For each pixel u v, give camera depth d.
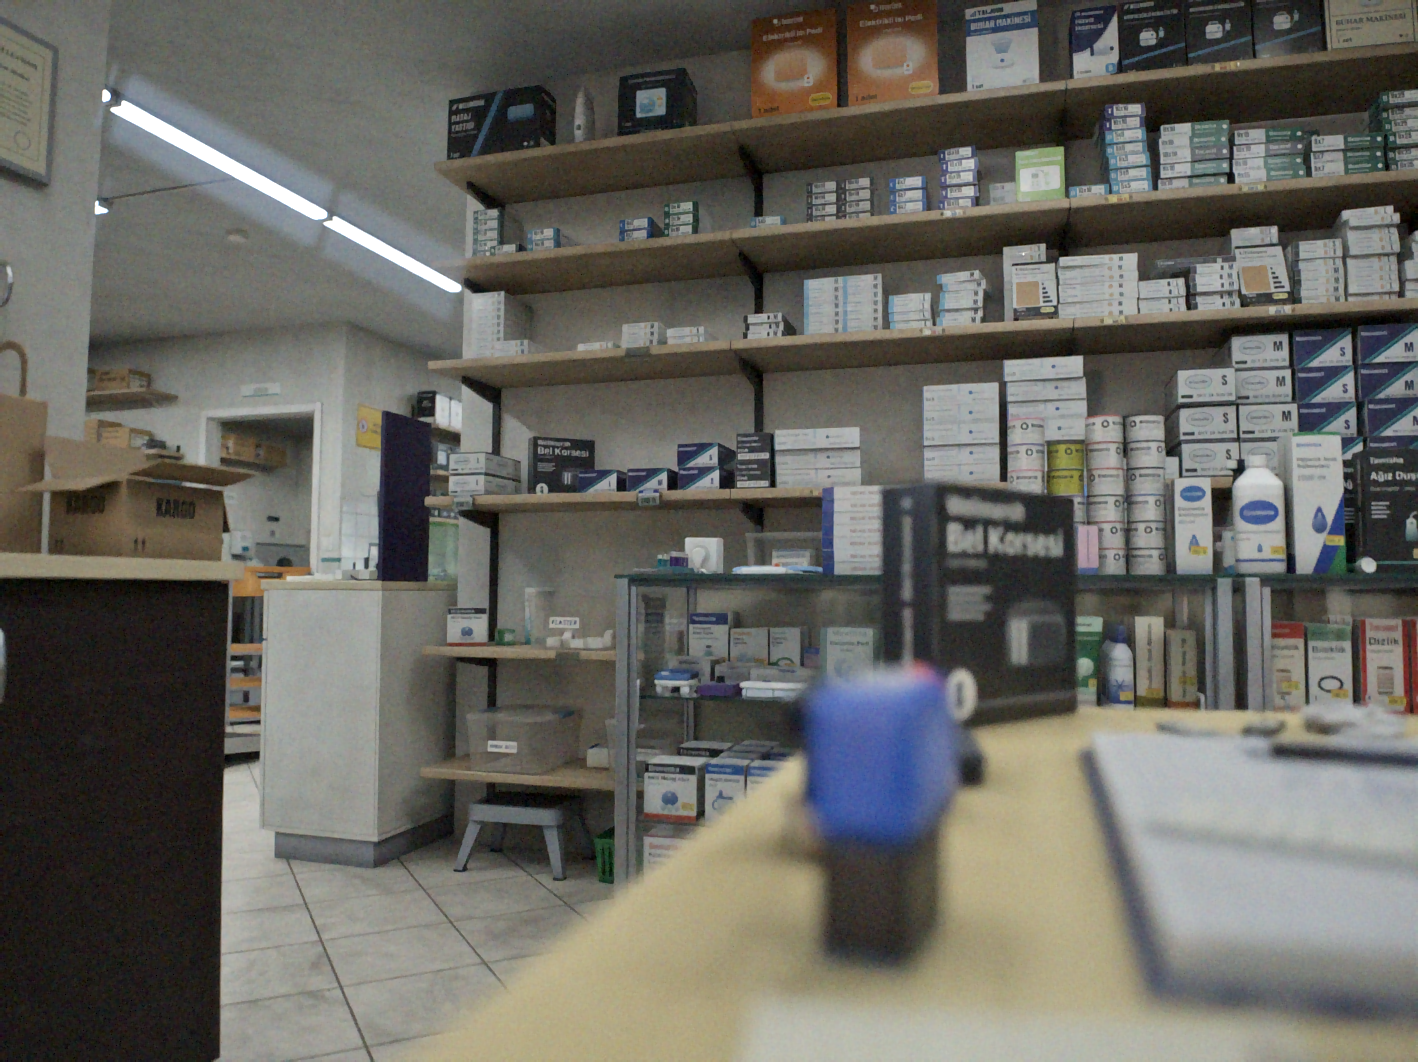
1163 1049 0.232
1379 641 1.768
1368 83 2.524
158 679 1.498
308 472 11.473
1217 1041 0.235
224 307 6.222
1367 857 0.337
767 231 2.806
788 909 0.343
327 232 4.906
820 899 0.295
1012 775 0.591
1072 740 0.728
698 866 0.396
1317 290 2.420
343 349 6.541
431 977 2.170
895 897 0.285
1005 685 0.819
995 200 2.838
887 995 0.269
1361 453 1.852
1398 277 2.398
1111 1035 0.240
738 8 2.991
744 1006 0.262
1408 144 2.376
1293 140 2.447
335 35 3.130
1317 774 0.491
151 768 1.481
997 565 0.820
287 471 11.357
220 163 3.975
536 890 2.816
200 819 1.572
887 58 2.760
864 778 0.288
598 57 3.276
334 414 6.530
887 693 0.290
